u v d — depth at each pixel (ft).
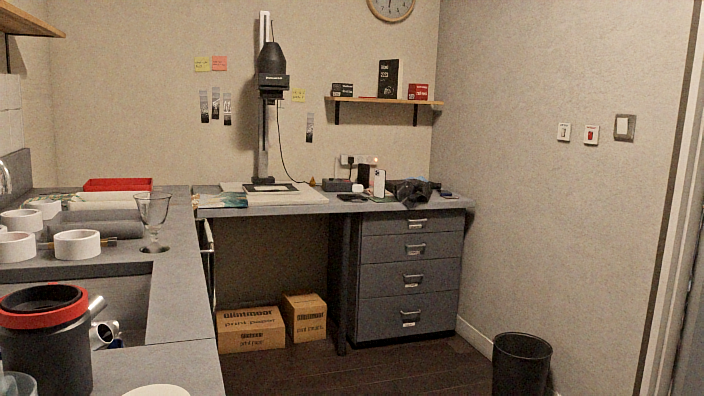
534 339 7.218
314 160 9.724
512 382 6.722
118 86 8.349
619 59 5.970
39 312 1.951
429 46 10.058
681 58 5.220
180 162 8.913
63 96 8.105
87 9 7.981
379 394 7.483
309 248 10.038
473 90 8.939
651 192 5.615
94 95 8.255
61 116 8.151
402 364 8.366
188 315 3.023
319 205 7.800
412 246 8.511
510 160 8.006
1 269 3.628
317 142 9.675
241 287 9.726
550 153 7.142
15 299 2.102
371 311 8.622
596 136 6.301
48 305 2.153
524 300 7.764
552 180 7.119
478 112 8.812
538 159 7.384
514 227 7.955
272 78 7.909
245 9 8.780
